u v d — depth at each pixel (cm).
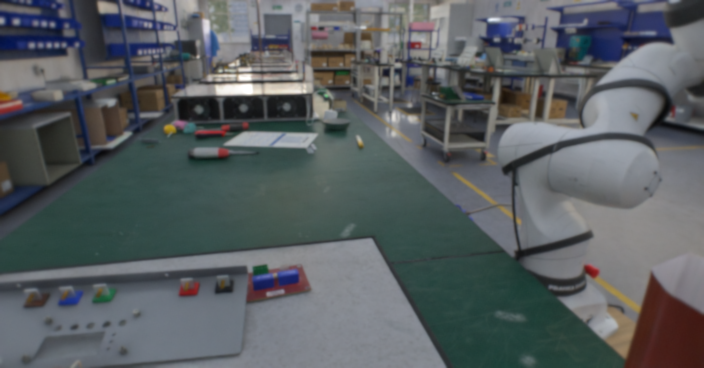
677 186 328.2
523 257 69.4
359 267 61.1
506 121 506.6
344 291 55.2
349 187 97.4
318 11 898.0
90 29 519.1
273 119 176.5
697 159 406.6
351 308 51.6
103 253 66.3
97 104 388.3
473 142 400.1
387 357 43.5
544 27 842.5
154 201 88.2
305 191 94.7
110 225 76.5
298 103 182.4
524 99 578.1
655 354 22.5
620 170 53.8
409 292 56.6
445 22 1220.3
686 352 20.8
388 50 647.7
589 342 47.0
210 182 100.4
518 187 68.1
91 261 63.8
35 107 290.4
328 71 997.3
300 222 78.5
